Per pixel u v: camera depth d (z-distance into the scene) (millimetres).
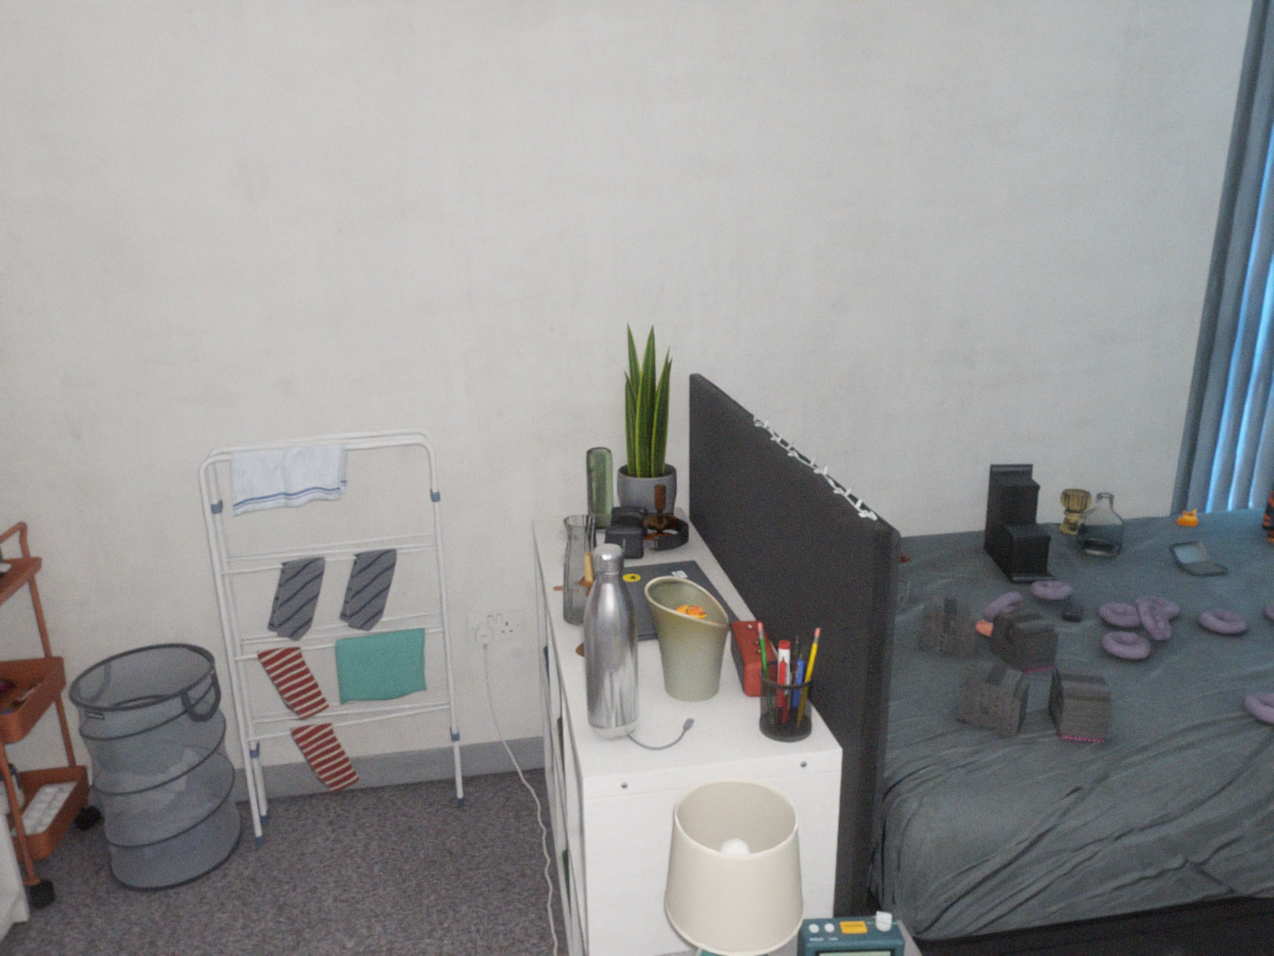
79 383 2173
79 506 2253
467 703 2573
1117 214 2475
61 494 2238
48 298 2111
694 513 2412
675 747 1405
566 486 2440
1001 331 2517
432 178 2171
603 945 1424
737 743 1412
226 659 2423
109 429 2213
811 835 1429
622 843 1377
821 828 1429
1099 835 1477
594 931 1414
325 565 2395
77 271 2105
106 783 2287
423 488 2379
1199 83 2409
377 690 2318
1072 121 2383
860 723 1383
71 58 1986
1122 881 1506
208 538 2120
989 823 1455
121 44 1993
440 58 2102
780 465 1681
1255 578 2244
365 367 2269
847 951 1297
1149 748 1586
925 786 1499
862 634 1354
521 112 2162
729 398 2229
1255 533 2536
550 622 1879
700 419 2278
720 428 2091
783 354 2434
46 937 2080
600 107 2187
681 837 1166
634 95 2192
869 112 2293
